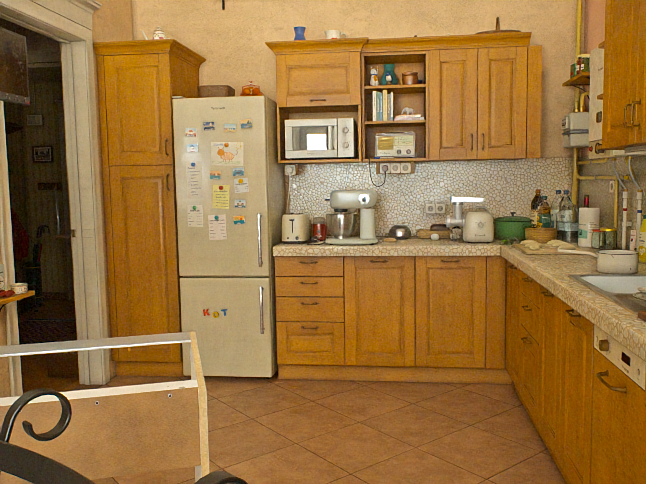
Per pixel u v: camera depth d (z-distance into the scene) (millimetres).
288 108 4143
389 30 4321
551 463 2818
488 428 3224
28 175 6922
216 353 4020
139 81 3955
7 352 1651
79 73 3843
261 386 3946
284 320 3995
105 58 3965
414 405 3569
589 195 4039
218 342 4011
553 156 4274
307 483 2671
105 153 4028
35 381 4125
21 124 6873
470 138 3987
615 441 1911
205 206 3932
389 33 4323
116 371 4223
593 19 3972
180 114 3892
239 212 3909
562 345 2507
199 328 4017
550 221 4060
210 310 3996
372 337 3939
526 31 4215
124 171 4025
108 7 4148
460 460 2863
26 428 1011
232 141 3870
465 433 3165
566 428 2476
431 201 4392
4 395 3031
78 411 1286
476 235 3889
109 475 1313
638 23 2339
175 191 4018
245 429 3265
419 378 3978
